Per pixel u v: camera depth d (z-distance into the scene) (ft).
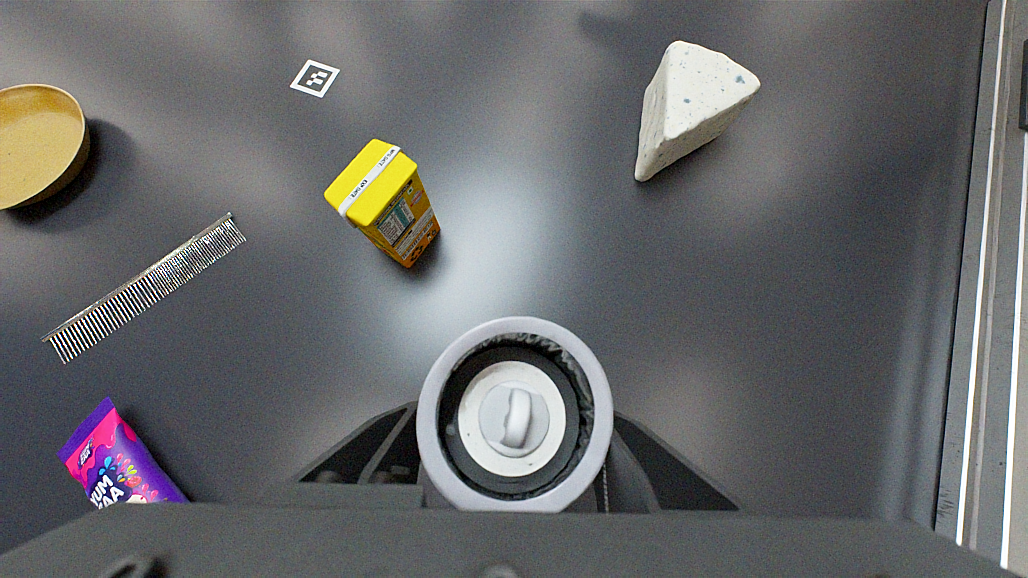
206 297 1.068
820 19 1.337
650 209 1.130
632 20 1.347
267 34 1.349
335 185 0.780
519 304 1.050
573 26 1.342
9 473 0.941
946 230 1.099
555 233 1.111
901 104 1.228
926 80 1.255
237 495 0.921
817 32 1.320
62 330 1.032
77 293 1.076
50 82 1.299
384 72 1.293
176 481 0.931
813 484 0.912
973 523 0.834
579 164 1.178
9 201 1.149
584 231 1.112
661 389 0.980
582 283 1.066
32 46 1.347
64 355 1.025
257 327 1.041
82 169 1.196
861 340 1.010
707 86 0.987
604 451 0.291
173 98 1.272
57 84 1.296
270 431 0.962
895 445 0.935
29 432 0.969
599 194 1.147
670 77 1.001
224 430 0.964
